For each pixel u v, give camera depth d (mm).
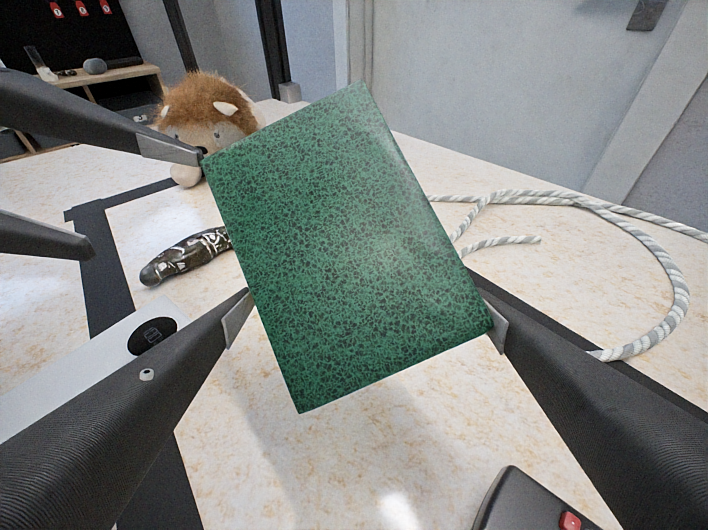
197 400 192
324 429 175
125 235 335
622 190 613
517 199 331
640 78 598
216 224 341
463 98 902
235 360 212
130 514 151
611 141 595
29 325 246
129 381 64
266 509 150
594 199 334
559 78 700
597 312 224
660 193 579
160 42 1693
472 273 261
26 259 313
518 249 281
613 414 54
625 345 196
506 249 282
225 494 155
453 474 156
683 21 466
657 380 185
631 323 216
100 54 1553
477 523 130
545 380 71
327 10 1063
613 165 608
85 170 476
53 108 139
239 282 269
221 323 95
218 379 202
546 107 744
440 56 903
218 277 276
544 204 333
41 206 396
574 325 217
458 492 150
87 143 149
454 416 176
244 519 147
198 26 1755
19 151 1315
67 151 545
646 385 183
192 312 247
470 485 152
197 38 1780
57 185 441
